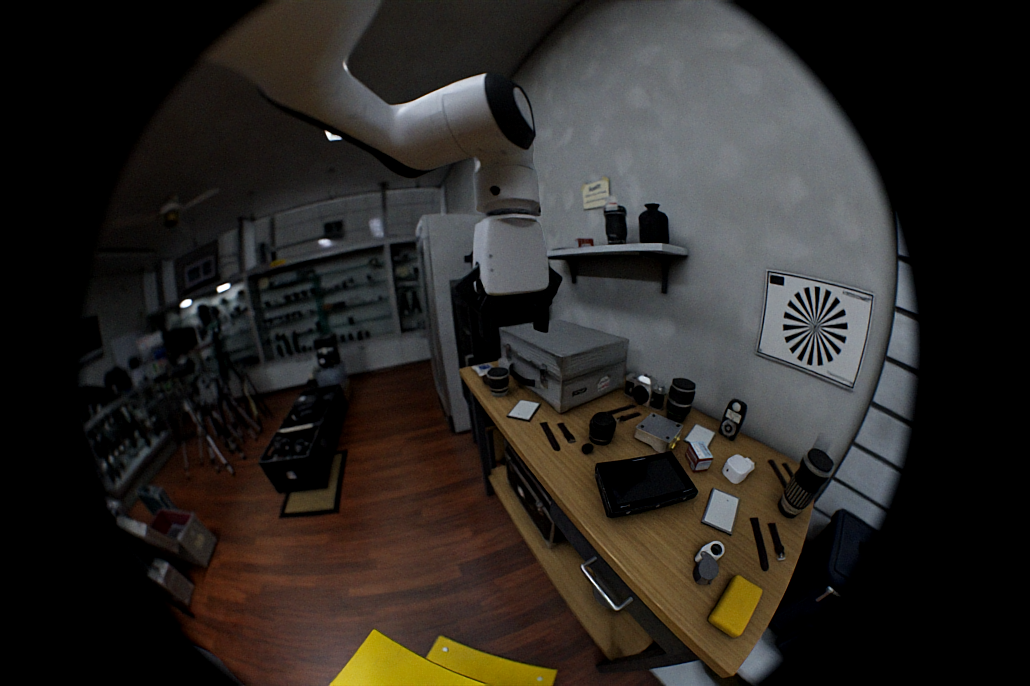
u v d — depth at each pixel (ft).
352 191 8.169
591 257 3.000
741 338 1.414
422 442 5.842
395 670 0.485
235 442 4.944
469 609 2.092
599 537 1.011
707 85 0.740
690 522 0.911
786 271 0.912
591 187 2.586
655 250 1.624
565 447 1.782
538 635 1.666
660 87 1.140
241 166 3.059
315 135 3.584
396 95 3.180
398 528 3.408
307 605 1.599
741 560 0.538
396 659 0.559
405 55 2.034
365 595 2.086
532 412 2.275
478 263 1.034
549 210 3.542
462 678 0.497
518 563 2.798
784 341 1.022
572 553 2.416
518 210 0.948
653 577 0.696
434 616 1.952
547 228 3.724
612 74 1.477
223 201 3.982
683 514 0.980
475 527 3.501
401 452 5.458
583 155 2.505
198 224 4.062
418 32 1.537
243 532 2.320
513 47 2.139
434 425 6.557
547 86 2.441
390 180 8.128
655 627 0.548
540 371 2.364
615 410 2.147
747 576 0.437
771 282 1.051
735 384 1.508
